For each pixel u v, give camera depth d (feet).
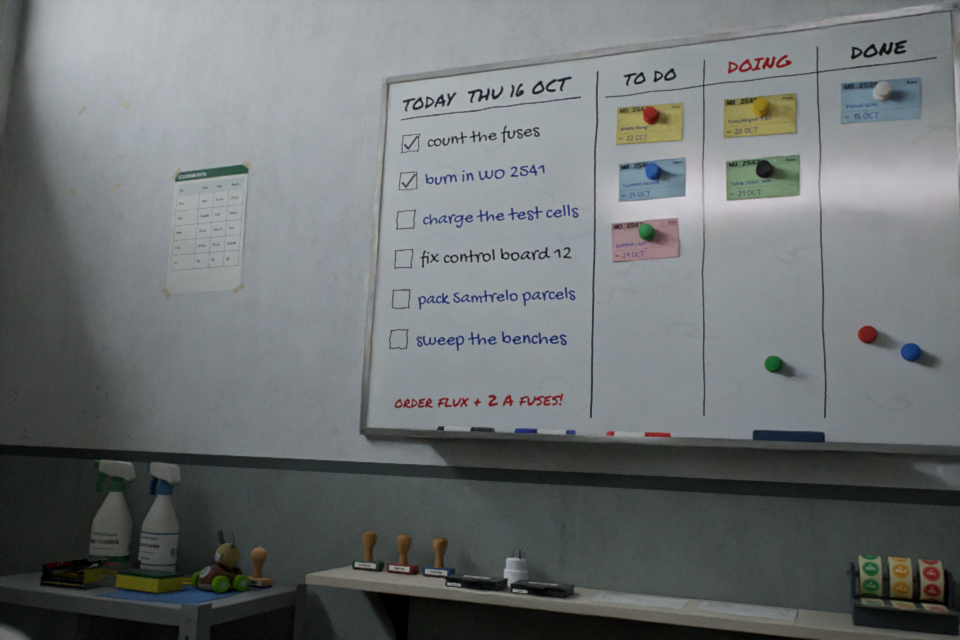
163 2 7.105
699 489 4.941
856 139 4.905
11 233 7.298
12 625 6.590
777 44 5.159
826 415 4.722
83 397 6.712
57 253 7.067
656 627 4.901
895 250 4.734
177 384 6.405
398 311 5.785
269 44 6.626
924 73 4.832
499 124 5.744
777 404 4.822
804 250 4.907
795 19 5.191
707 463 4.950
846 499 4.658
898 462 4.598
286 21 6.604
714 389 4.959
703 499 4.924
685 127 5.279
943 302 4.606
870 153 4.865
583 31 5.686
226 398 6.226
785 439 4.596
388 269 5.866
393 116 6.056
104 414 6.609
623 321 5.218
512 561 5.078
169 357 6.474
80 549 6.476
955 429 4.487
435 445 5.577
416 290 5.762
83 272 6.929
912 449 4.532
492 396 5.442
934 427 4.523
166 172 6.788
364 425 5.720
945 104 4.766
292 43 6.547
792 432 4.591
